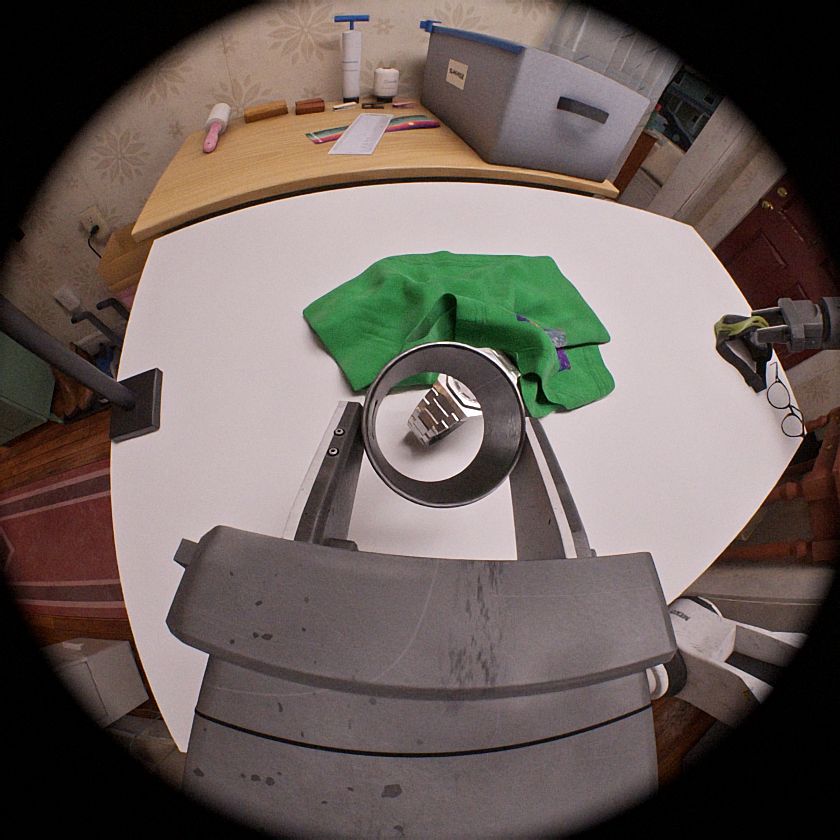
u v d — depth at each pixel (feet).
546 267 1.007
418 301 0.793
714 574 2.335
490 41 0.805
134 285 2.052
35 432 2.581
